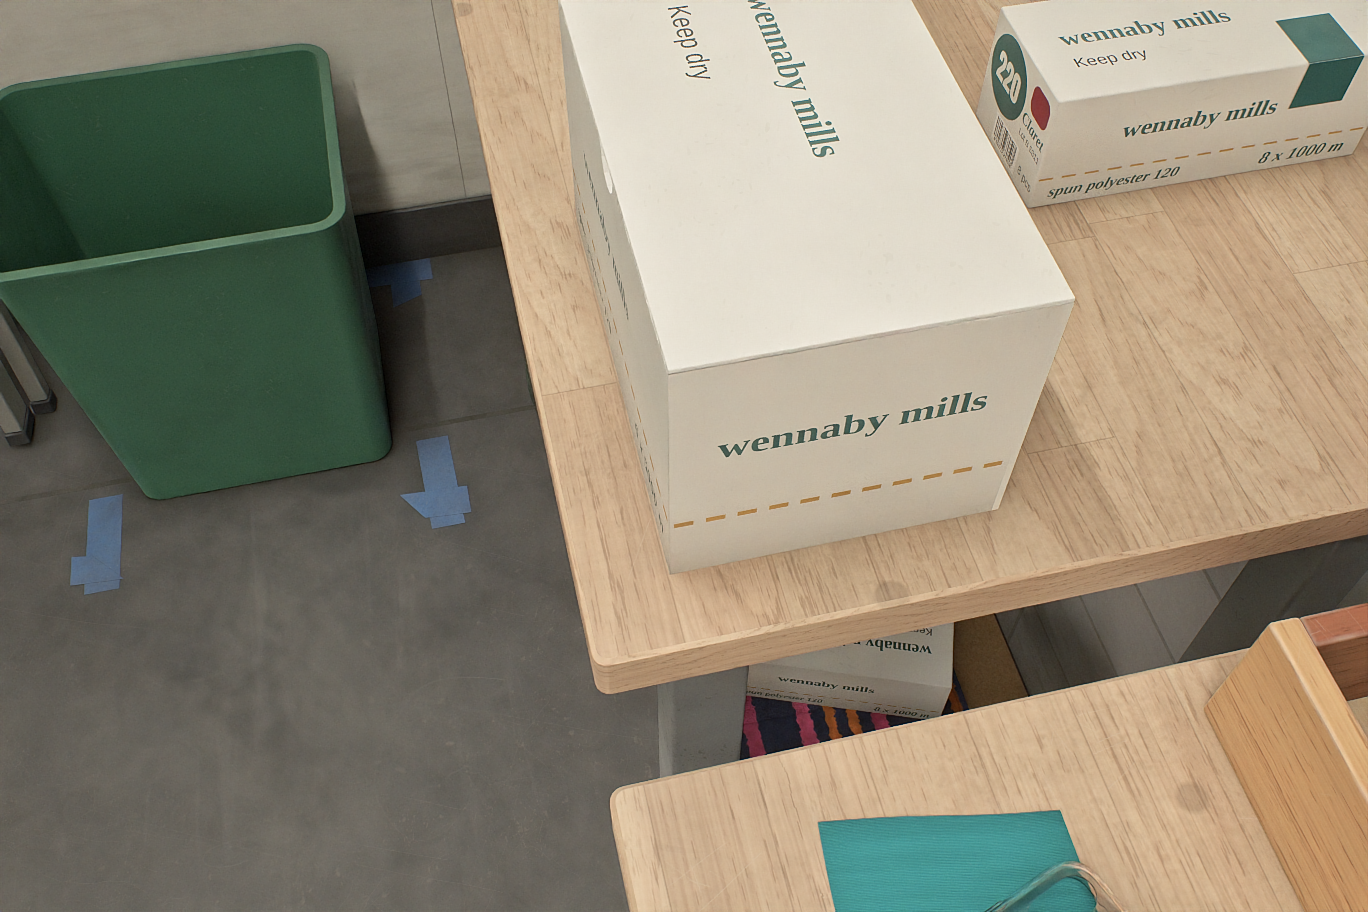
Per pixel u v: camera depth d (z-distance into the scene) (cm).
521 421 164.4
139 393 140.0
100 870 131.2
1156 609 109.4
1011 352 46.1
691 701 65.3
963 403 48.1
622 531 54.5
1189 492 55.7
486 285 177.9
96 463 160.5
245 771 137.4
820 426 47.1
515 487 158.5
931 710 111.8
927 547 54.1
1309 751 43.2
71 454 161.3
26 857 132.0
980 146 48.9
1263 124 64.7
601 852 132.4
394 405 165.9
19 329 173.2
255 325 135.4
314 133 149.9
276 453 154.4
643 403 51.2
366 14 148.9
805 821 47.3
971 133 49.3
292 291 132.4
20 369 159.1
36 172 143.2
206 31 146.0
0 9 138.4
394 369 169.3
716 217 46.7
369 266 179.5
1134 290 62.5
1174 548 54.4
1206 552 55.4
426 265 180.0
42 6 139.2
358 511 156.5
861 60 51.8
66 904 129.2
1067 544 54.2
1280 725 44.6
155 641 146.3
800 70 51.5
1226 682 47.6
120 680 143.5
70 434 163.1
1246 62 61.9
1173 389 59.0
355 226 157.9
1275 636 44.0
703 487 48.6
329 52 151.8
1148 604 110.7
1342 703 42.4
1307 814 44.0
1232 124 64.1
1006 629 145.5
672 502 49.0
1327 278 63.0
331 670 144.2
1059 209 65.8
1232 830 47.1
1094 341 60.7
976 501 54.3
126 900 129.5
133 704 141.8
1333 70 62.6
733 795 47.9
